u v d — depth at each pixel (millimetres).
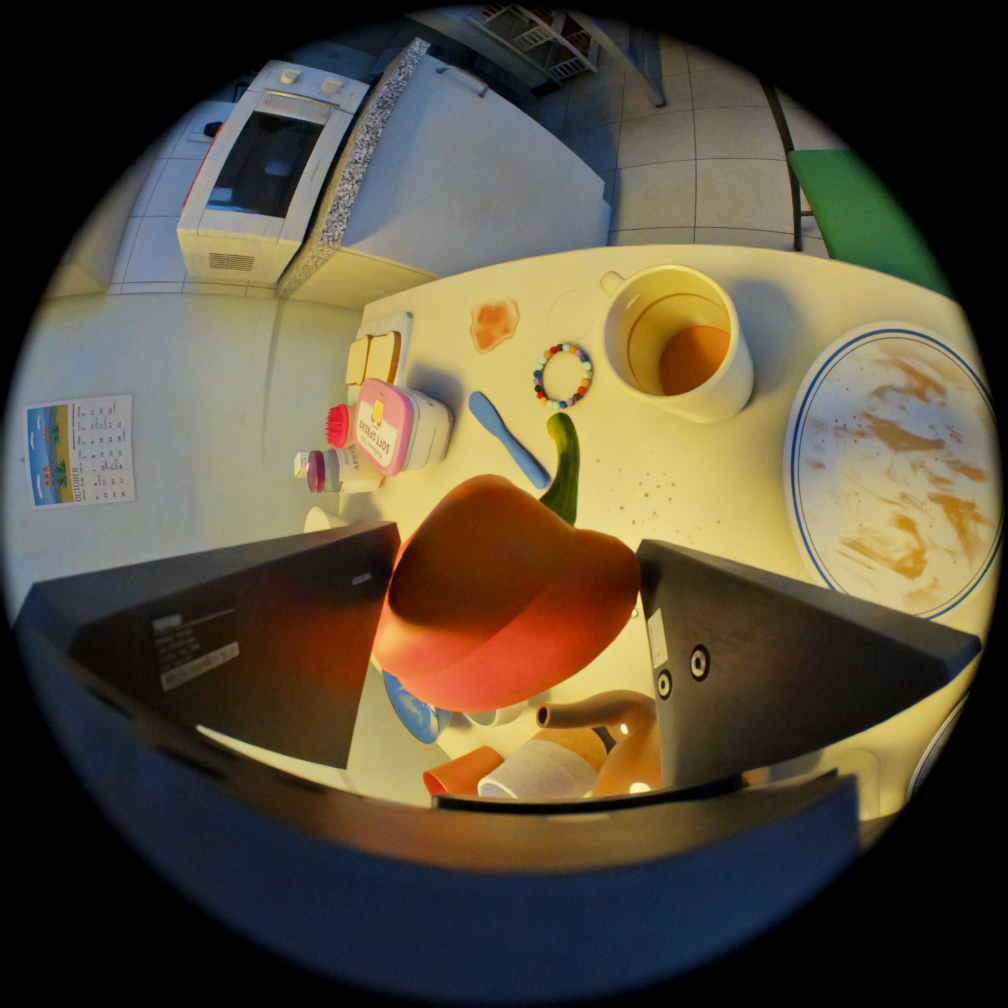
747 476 206
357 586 78
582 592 88
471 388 404
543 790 229
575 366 301
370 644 86
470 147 497
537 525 91
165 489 708
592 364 288
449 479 445
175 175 345
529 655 89
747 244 649
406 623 91
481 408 388
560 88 900
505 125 509
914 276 155
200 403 721
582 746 271
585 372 285
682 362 220
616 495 284
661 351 228
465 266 632
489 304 372
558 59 783
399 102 351
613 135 826
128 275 407
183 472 740
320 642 59
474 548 88
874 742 112
